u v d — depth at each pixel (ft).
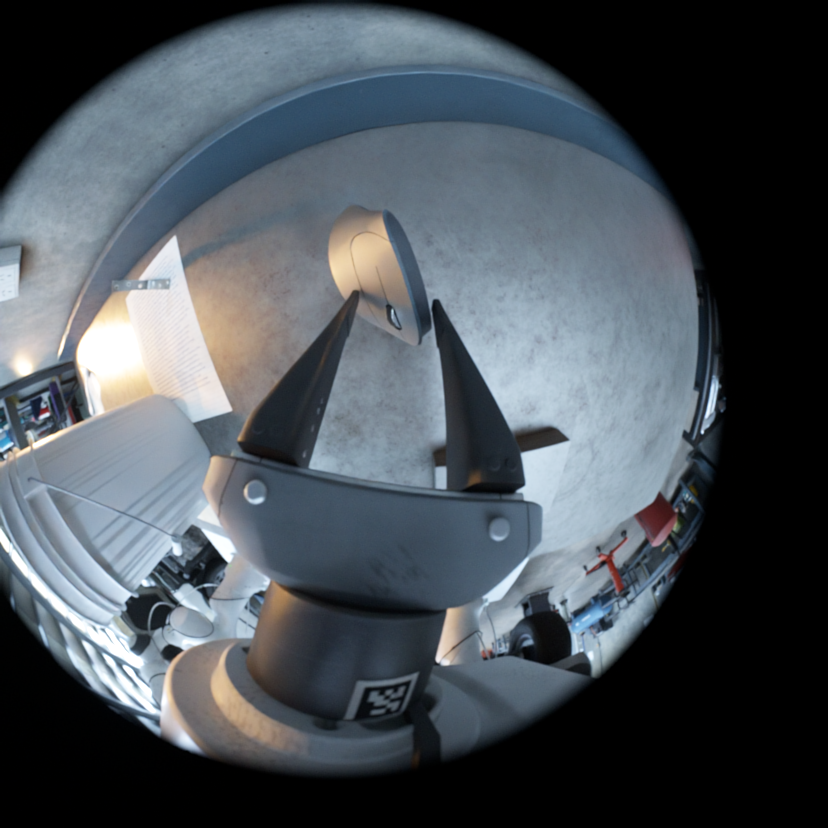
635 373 0.395
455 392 0.272
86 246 0.547
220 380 0.962
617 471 0.519
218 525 1.503
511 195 0.416
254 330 0.831
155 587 7.253
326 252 0.666
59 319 0.952
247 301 0.799
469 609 1.027
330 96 0.280
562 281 0.457
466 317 0.614
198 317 0.889
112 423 0.765
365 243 0.375
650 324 0.290
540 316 0.529
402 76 0.181
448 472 0.246
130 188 0.422
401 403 0.766
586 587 3.764
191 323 0.911
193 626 1.030
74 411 3.643
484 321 0.600
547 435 0.604
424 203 0.526
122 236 0.604
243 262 0.750
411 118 0.373
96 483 0.528
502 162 0.369
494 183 0.420
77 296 0.893
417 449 0.804
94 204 0.354
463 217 0.506
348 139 0.486
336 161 0.533
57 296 0.690
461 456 0.217
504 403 0.657
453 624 0.958
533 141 0.261
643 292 0.271
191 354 0.968
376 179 0.532
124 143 0.195
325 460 0.937
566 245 0.403
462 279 0.580
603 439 0.532
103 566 0.384
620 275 0.322
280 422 0.227
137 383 1.228
